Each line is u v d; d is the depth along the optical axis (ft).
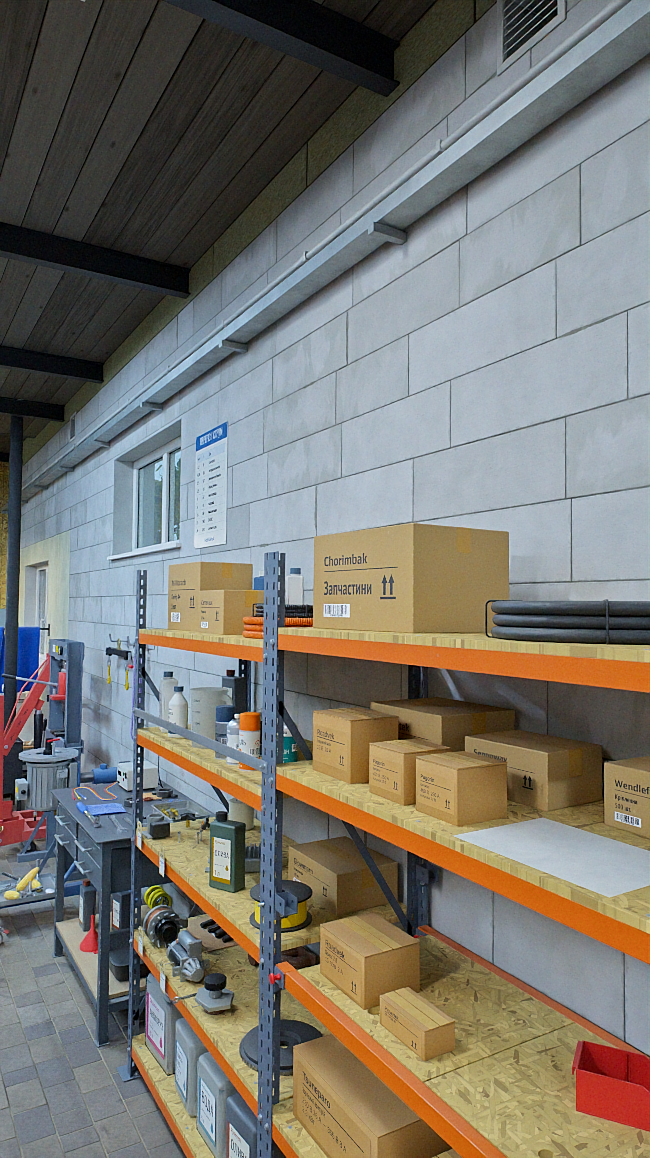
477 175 6.773
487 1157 4.094
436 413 7.313
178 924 9.469
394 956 5.724
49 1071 9.760
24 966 12.587
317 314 9.407
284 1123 6.152
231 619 8.149
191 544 13.058
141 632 9.761
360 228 7.859
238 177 10.561
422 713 6.010
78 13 7.659
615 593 5.474
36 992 11.741
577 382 5.828
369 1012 5.594
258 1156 6.424
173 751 8.581
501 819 4.832
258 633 7.189
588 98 5.811
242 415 11.329
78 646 16.800
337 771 5.922
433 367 7.378
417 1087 4.683
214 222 11.805
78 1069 9.812
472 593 5.626
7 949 13.196
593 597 5.642
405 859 7.549
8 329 16.528
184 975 8.415
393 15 7.647
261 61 8.315
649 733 5.199
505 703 6.403
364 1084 5.789
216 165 10.279
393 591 5.489
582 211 5.832
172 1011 8.983
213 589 9.134
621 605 3.854
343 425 8.808
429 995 5.798
